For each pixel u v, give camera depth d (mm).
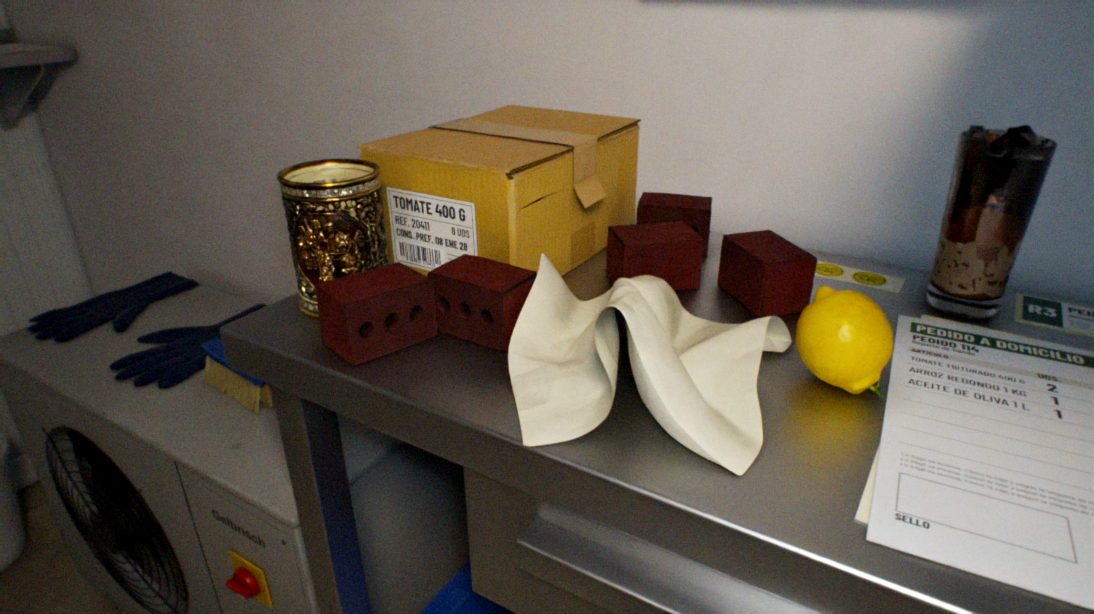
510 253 590
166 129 1316
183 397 1024
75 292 1737
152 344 1170
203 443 924
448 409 472
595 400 461
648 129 804
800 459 423
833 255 726
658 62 768
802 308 603
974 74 619
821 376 485
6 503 1463
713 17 719
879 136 679
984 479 402
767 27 695
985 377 504
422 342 557
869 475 408
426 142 649
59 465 1240
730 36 717
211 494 892
